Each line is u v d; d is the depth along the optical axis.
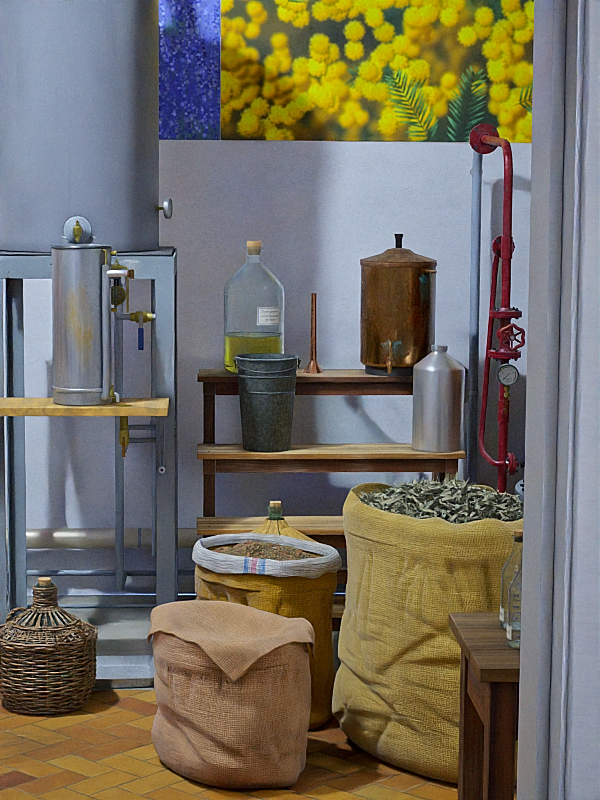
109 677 6.474
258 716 5.254
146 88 6.601
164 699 5.413
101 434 7.678
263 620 5.579
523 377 7.746
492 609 5.322
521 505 5.774
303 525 6.714
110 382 6.315
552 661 1.579
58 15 6.404
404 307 6.993
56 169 6.471
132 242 6.602
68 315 6.207
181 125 7.533
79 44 6.419
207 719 5.275
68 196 6.481
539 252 1.642
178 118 7.529
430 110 7.582
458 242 7.660
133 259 6.431
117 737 5.795
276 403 6.816
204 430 7.069
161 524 6.553
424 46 7.548
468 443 7.655
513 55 7.572
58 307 6.227
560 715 1.544
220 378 7.017
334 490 7.761
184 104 7.523
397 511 5.520
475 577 5.307
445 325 7.701
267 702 5.275
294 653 5.336
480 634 3.755
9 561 7.229
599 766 1.536
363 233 7.634
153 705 6.148
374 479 7.765
